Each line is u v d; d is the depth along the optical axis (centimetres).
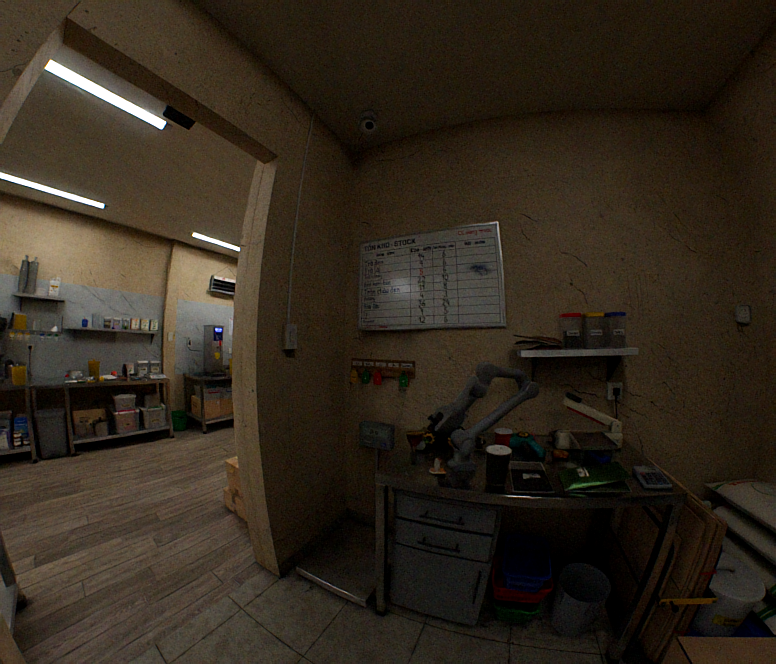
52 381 138.9
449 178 144.8
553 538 101.5
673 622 29.3
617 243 100.8
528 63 86.4
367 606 83.2
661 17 37.4
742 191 58.3
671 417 81.4
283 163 114.7
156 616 50.4
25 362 124.4
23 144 64.9
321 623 71.0
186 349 332.4
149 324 277.8
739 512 41.7
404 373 148.3
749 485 42.4
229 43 68.9
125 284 243.6
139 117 93.1
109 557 67.2
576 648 44.4
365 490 155.9
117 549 74.6
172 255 299.0
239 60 76.7
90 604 40.5
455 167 143.3
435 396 141.0
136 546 83.0
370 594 85.9
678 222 82.6
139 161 130.7
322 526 133.8
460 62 94.8
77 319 184.7
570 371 110.4
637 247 95.4
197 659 40.4
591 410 87.8
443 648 58.6
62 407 159.9
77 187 127.9
